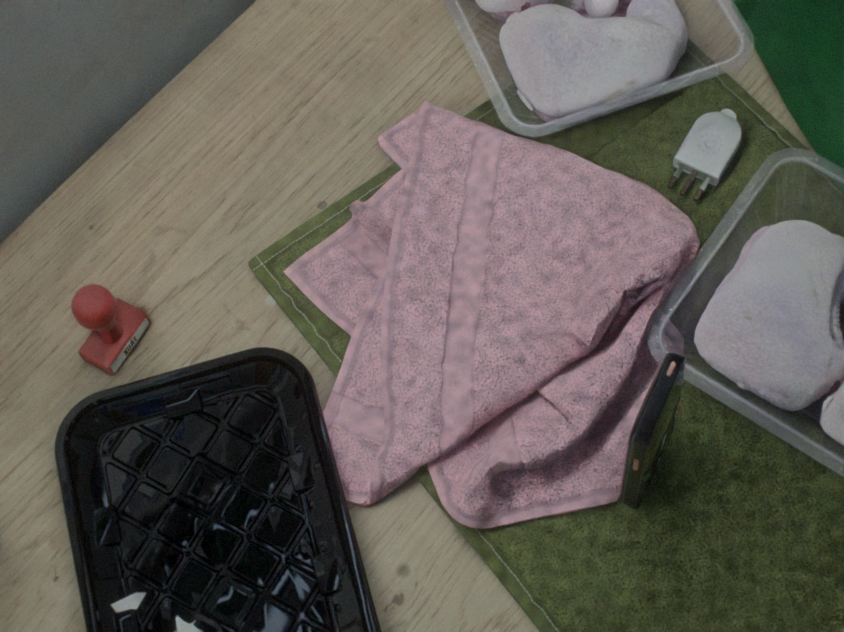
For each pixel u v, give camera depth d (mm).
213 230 935
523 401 849
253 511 842
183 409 872
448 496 828
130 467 862
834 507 815
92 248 936
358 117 964
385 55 985
